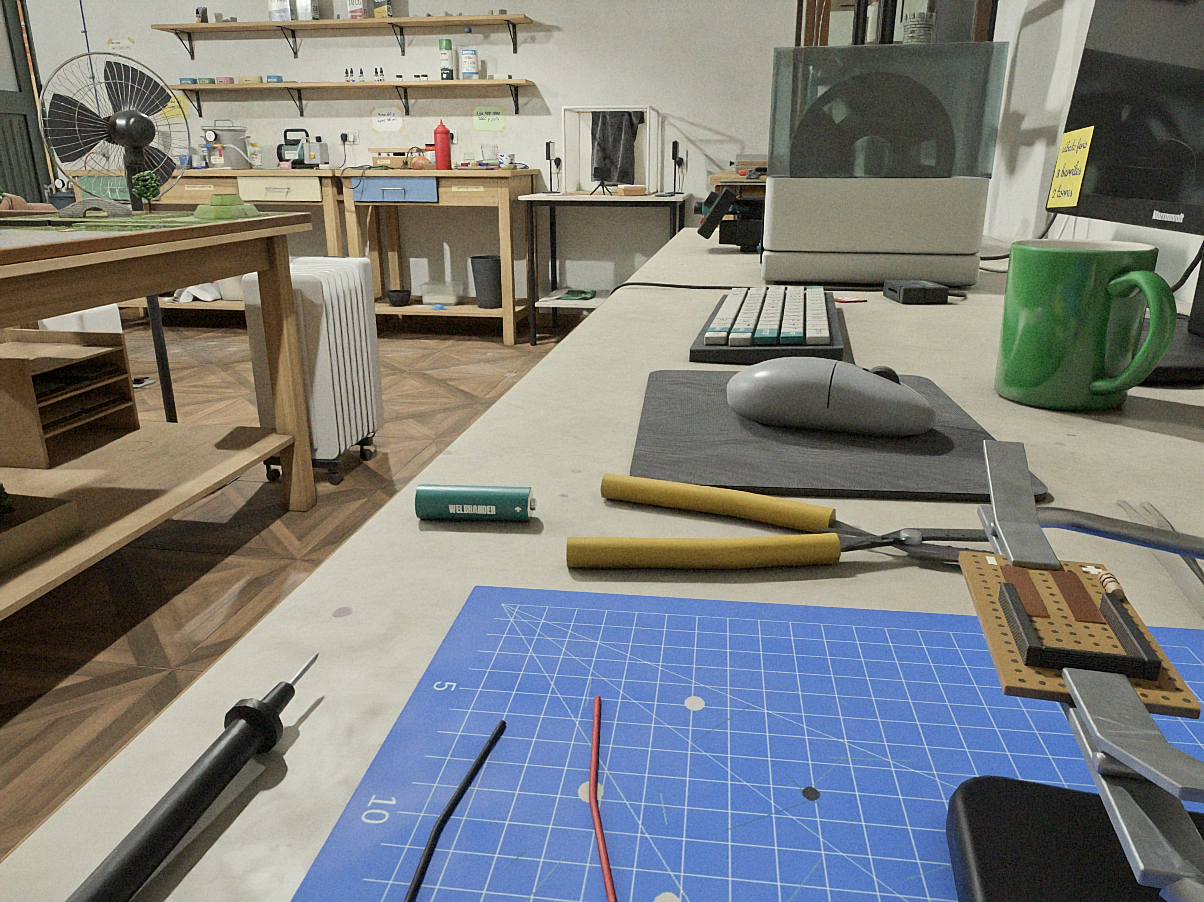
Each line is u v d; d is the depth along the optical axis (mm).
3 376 1988
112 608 1860
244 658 267
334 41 4740
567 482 413
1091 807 184
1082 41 1290
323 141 4919
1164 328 470
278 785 213
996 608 139
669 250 1475
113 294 1636
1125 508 371
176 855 192
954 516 373
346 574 322
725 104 4514
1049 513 190
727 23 4397
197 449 2188
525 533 357
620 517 373
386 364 4083
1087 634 132
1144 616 291
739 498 365
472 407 3375
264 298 2193
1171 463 438
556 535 355
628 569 325
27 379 1980
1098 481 414
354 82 4603
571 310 4983
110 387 2321
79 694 1560
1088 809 184
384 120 4826
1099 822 180
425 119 4788
